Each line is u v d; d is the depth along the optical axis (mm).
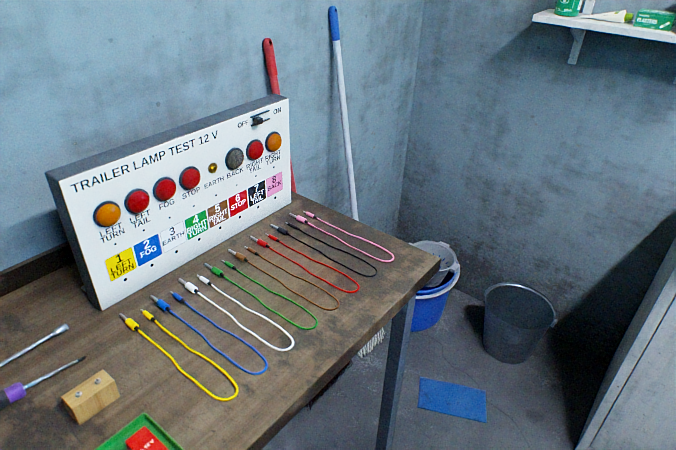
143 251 992
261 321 958
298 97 1510
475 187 2097
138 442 705
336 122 1721
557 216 1920
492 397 1889
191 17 1114
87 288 957
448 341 2124
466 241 2250
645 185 1672
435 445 1714
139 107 1095
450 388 1914
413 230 2426
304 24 1412
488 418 1811
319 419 1786
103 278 939
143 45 1048
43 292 1008
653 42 1486
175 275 1066
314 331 940
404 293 1040
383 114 1959
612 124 1655
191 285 1020
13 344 891
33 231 1009
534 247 2043
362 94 1786
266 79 1374
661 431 1448
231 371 855
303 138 1606
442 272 2100
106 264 933
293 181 1493
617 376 1461
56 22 898
